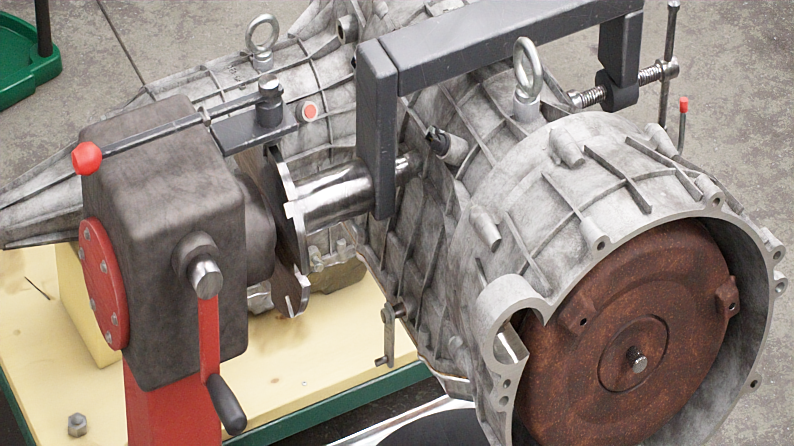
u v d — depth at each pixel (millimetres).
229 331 2949
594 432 2934
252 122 2931
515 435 2980
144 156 2886
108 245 2887
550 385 2842
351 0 3279
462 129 3029
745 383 2992
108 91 4878
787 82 4937
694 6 5096
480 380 2833
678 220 2844
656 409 2969
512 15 3029
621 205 2775
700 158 4777
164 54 4958
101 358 4064
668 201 2783
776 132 4833
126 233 2816
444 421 3656
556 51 4989
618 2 3080
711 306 2913
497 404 2782
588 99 3181
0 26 4980
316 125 4024
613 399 2919
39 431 3981
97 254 2911
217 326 2861
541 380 2831
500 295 2724
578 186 2816
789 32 5044
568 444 2919
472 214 2876
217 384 2876
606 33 3162
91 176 2901
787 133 4832
